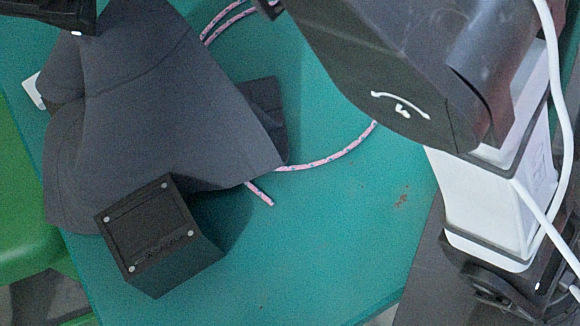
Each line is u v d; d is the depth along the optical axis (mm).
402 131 352
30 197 1025
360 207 752
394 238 740
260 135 733
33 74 802
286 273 725
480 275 549
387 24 282
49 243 1014
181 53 665
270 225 743
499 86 328
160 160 685
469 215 497
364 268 728
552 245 568
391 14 283
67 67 664
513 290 560
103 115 634
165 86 656
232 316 708
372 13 277
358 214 749
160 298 713
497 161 398
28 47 815
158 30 643
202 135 698
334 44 304
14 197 1026
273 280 722
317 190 758
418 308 668
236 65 811
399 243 738
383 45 286
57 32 823
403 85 309
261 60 814
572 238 611
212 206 749
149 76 641
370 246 737
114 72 620
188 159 700
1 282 1018
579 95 760
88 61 610
